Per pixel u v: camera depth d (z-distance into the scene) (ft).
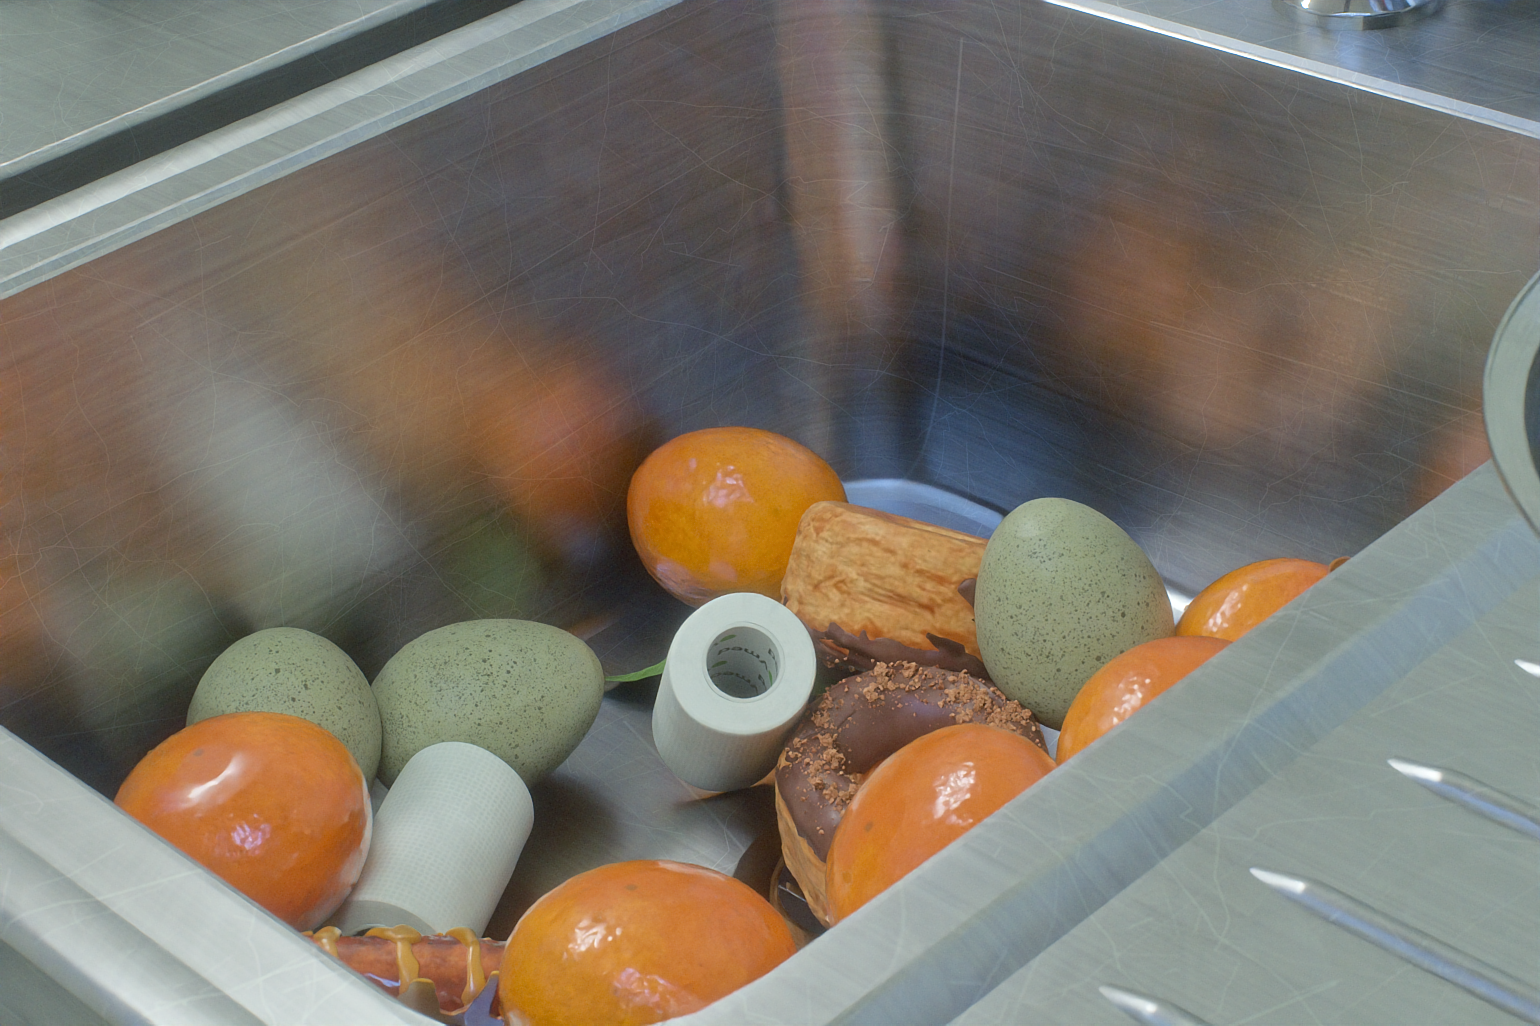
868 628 2.958
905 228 3.375
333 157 2.910
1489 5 2.956
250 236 2.866
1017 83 3.168
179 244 2.811
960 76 3.227
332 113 2.967
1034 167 3.197
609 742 3.141
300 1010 1.790
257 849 2.603
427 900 2.730
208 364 2.873
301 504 3.001
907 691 2.908
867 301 3.432
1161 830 1.889
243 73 3.085
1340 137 2.877
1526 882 1.829
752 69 3.275
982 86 3.208
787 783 2.825
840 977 1.774
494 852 2.835
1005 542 2.834
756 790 3.047
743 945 2.397
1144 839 1.881
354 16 3.184
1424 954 1.770
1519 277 2.785
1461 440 2.910
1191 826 1.899
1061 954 1.807
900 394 3.477
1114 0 3.049
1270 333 3.040
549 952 2.391
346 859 2.659
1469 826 1.880
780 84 3.301
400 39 3.214
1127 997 1.762
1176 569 3.274
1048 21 3.101
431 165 2.998
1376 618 2.051
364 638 3.110
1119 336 3.201
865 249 3.403
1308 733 1.971
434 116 2.984
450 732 2.949
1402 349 2.921
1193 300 3.101
